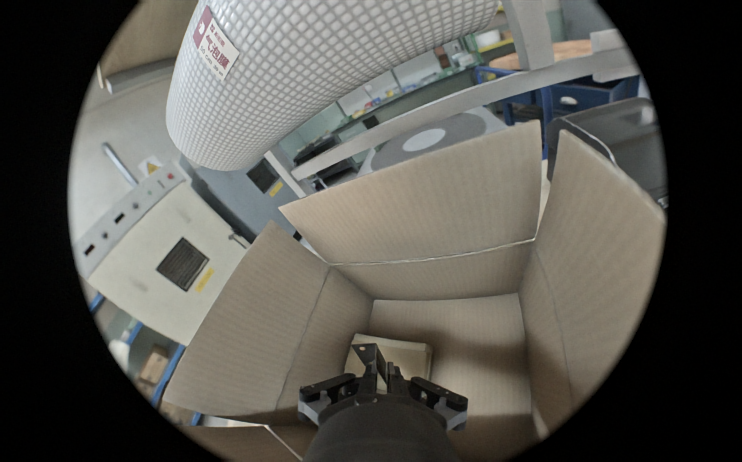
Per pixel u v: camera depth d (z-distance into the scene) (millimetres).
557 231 88
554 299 87
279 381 133
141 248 626
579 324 54
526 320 155
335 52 137
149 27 135
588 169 53
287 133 288
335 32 116
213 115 178
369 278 259
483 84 274
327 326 218
